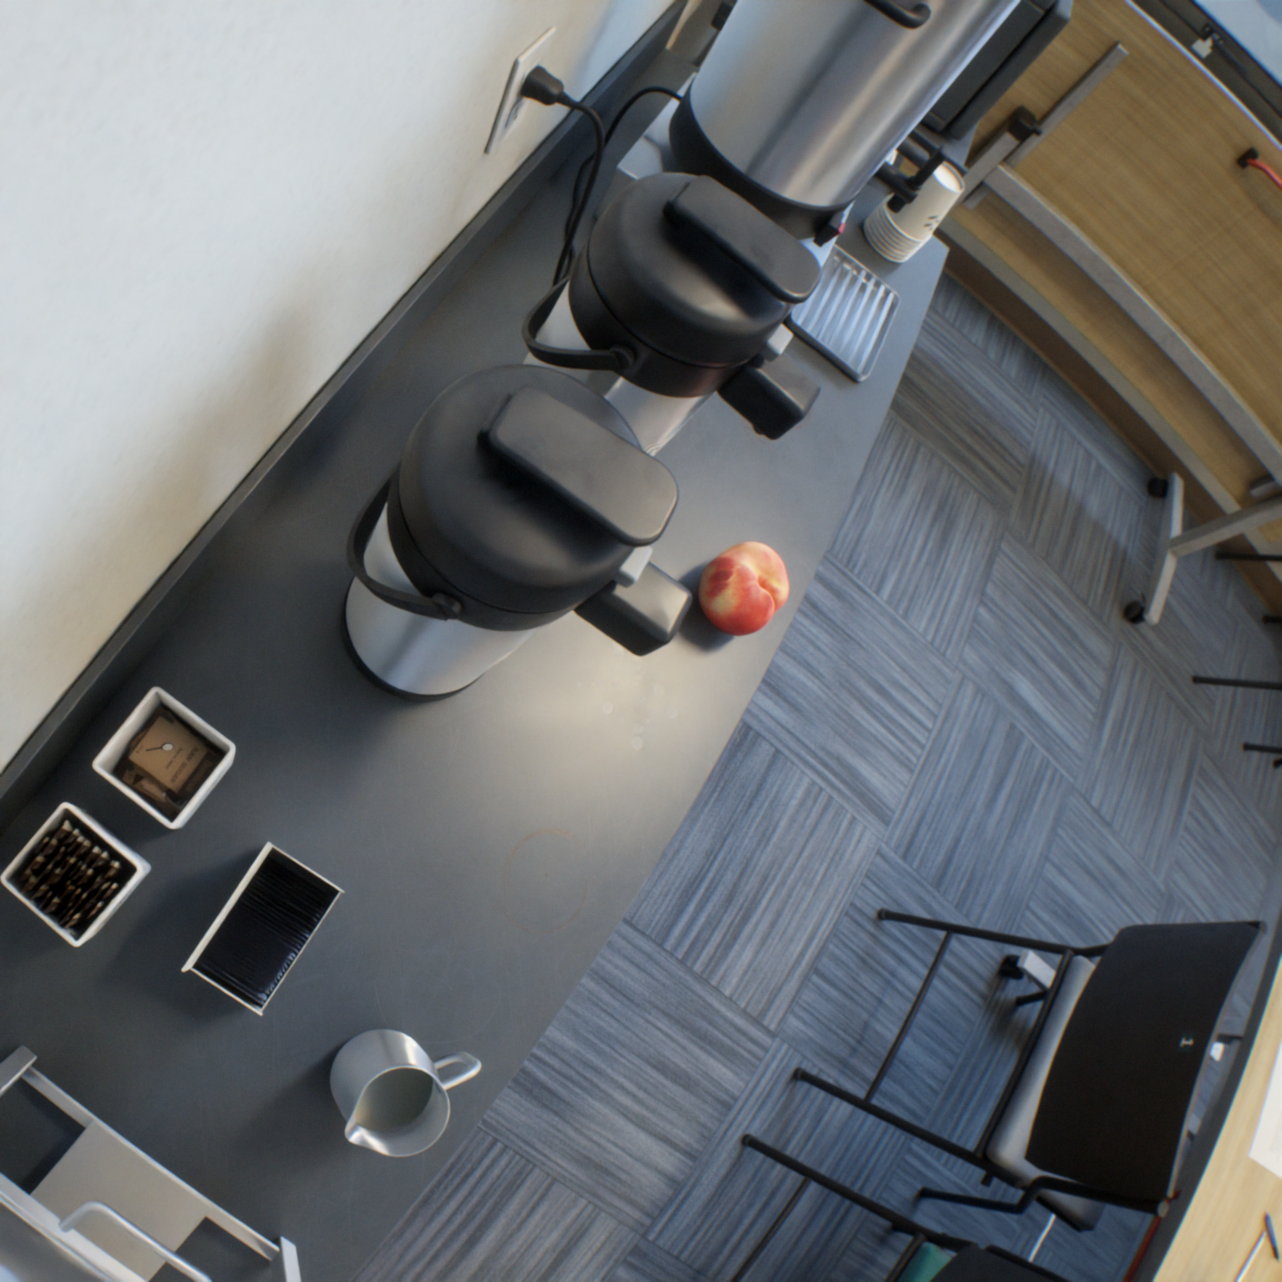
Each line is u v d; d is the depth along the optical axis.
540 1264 1.429
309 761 0.778
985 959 1.530
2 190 0.257
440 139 0.570
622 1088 1.501
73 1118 0.712
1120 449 1.807
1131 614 1.664
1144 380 1.427
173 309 0.422
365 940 0.745
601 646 0.799
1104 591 1.714
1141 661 1.673
